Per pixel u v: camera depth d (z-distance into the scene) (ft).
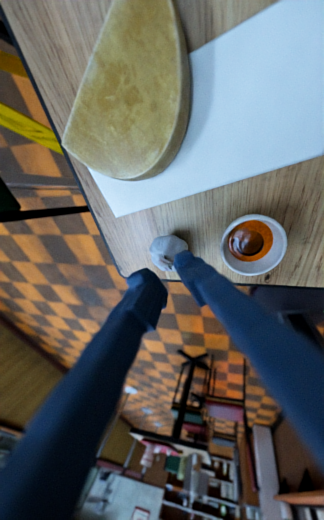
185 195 0.493
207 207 0.503
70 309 5.576
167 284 4.063
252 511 8.653
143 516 15.205
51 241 3.907
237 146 0.403
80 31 0.341
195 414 5.131
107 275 4.258
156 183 0.487
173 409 5.263
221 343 5.161
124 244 0.641
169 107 0.315
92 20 0.330
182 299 4.287
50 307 5.735
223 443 6.815
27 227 3.787
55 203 3.290
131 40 0.270
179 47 0.269
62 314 5.874
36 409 8.048
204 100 0.365
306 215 0.468
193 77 0.346
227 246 0.465
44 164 2.876
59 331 6.746
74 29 0.341
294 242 0.519
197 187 0.474
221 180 0.453
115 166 0.400
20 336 7.320
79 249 3.901
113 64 0.289
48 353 8.455
